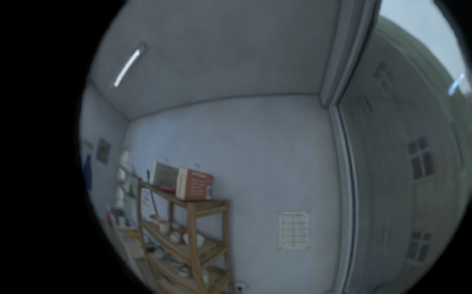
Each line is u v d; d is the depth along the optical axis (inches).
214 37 22.78
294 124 39.17
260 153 35.49
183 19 14.65
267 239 24.32
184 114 45.46
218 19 18.29
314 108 41.63
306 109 41.59
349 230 20.22
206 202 22.63
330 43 25.19
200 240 17.77
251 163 34.26
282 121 39.93
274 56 30.49
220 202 26.72
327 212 26.70
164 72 28.21
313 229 24.92
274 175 32.41
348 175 26.66
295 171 32.56
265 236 24.75
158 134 41.97
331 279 15.40
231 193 30.46
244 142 37.37
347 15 14.06
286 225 25.95
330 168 32.13
